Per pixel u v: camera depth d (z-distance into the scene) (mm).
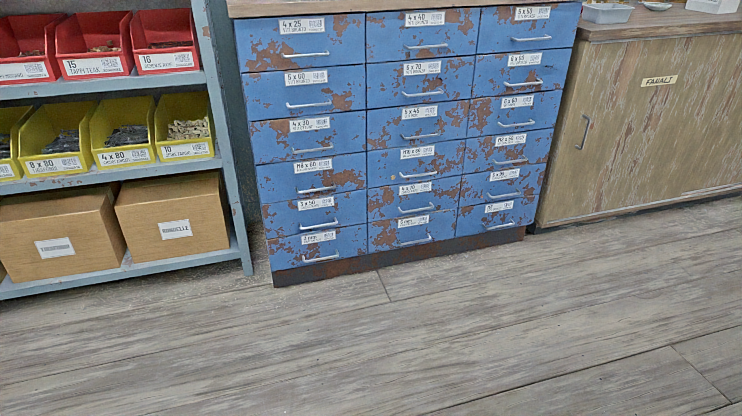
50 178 1371
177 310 1600
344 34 1258
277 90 1283
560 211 1875
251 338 1494
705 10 1741
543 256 1858
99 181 1411
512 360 1421
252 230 2010
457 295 1665
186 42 1528
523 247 1909
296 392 1324
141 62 1296
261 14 1163
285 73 1265
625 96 1664
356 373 1379
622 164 1839
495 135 1579
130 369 1390
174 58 1317
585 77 1570
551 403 1295
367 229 1633
